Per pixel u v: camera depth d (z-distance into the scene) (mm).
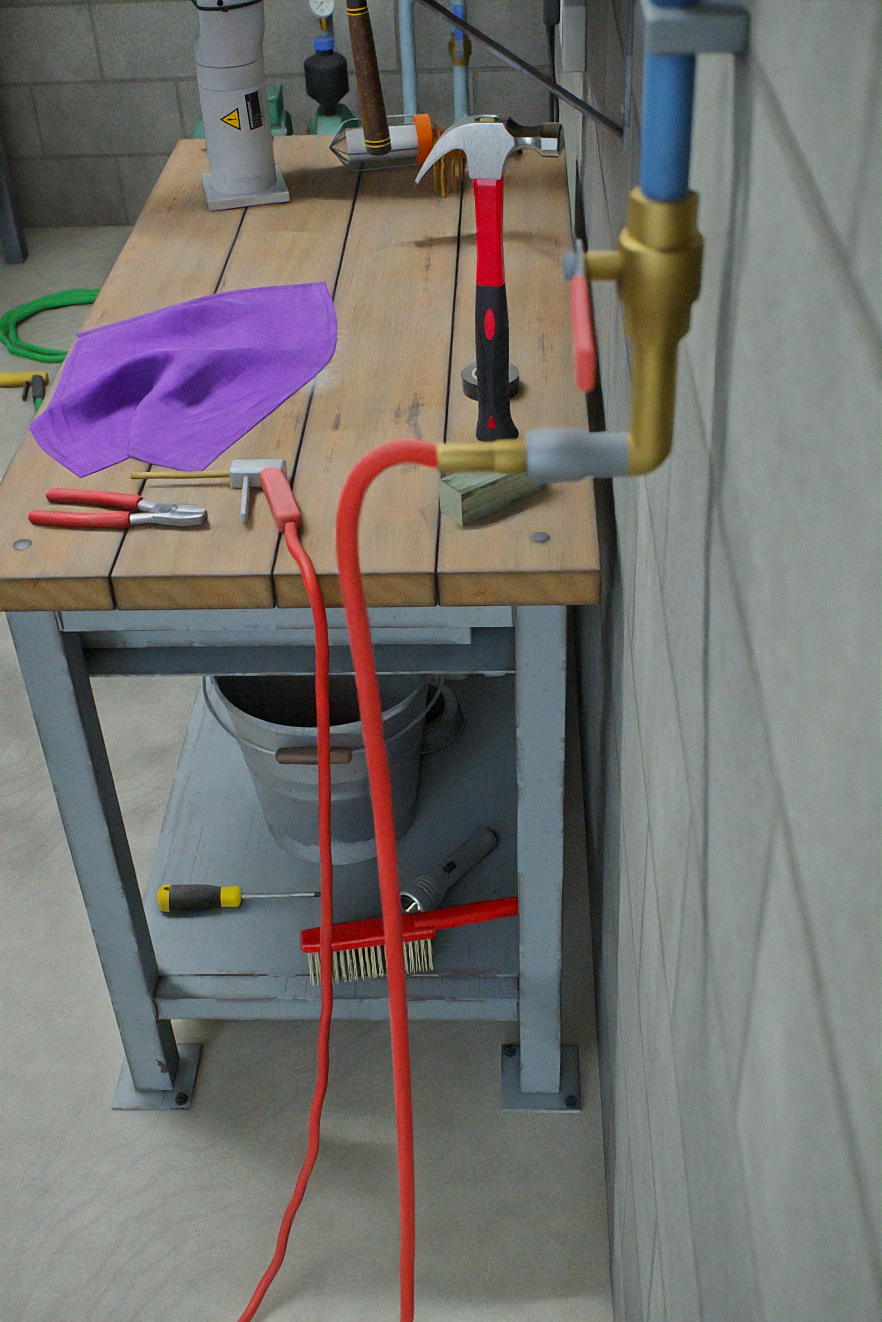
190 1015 1797
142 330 1724
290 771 1814
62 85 3995
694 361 792
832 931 453
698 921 799
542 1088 1851
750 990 618
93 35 3912
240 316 1776
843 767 435
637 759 1210
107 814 1596
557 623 1409
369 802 1864
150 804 2314
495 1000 1759
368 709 849
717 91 692
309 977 1796
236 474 1458
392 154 2144
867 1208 410
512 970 1787
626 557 1312
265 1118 1852
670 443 736
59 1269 1703
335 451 1521
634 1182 1290
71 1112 1871
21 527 1431
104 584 1364
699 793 789
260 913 1877
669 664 942
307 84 3420
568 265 680
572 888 2137
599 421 1728
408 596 1359
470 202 2050
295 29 3884
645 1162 1169
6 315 3740
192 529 1415
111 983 1758
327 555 1370
